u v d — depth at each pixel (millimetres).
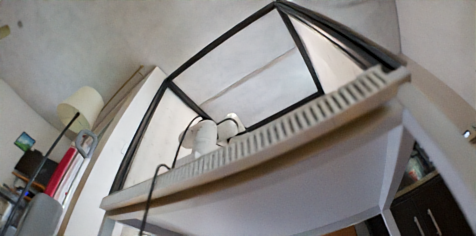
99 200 763
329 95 245
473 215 74
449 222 472
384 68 239
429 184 671
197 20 1554
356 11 1473
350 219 683
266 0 1454
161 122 1074
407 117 191
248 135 294
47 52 1543
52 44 1491
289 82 2026
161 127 1056
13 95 1795
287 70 1925
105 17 1427
